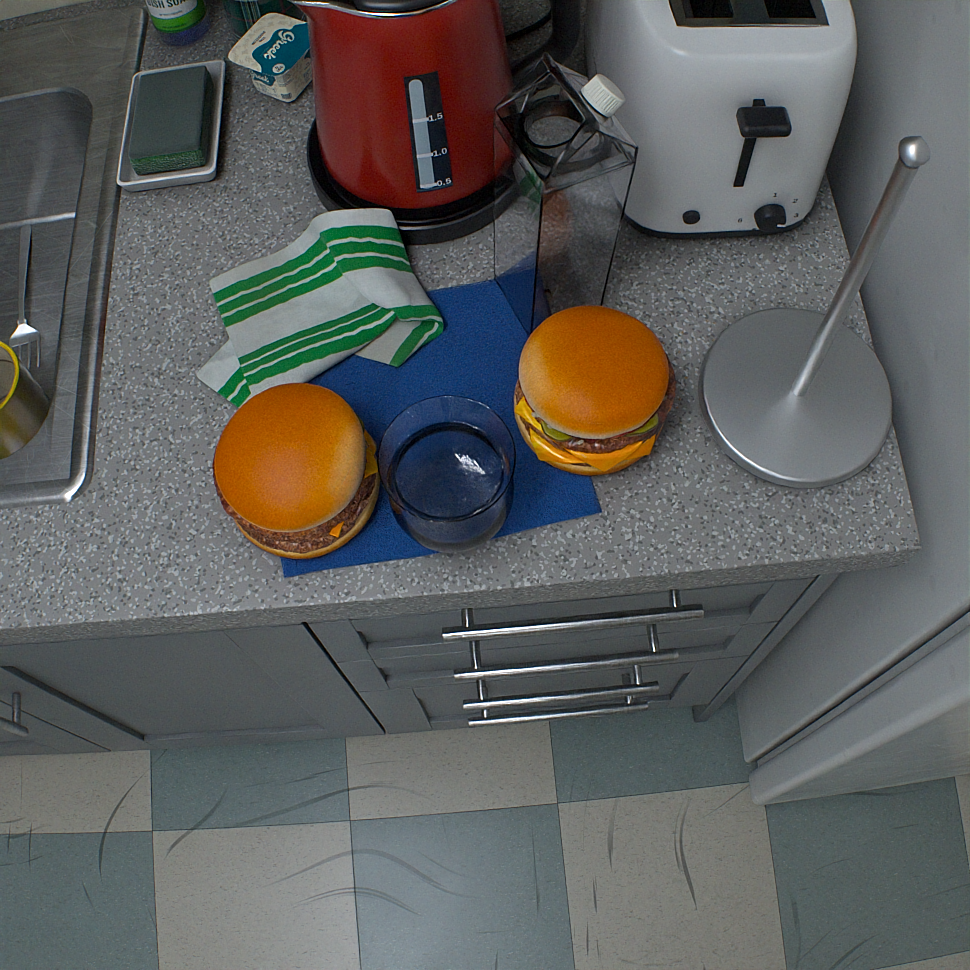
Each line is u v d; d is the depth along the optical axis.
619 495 0.736
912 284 0.789
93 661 0.977
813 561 0.726
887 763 1.152
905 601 0.866
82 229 0.809
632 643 1.067
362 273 0.750
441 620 0.918
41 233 1.014
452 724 1.396
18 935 1.444
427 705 1.301
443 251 0.805
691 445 0.750
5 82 0.873
